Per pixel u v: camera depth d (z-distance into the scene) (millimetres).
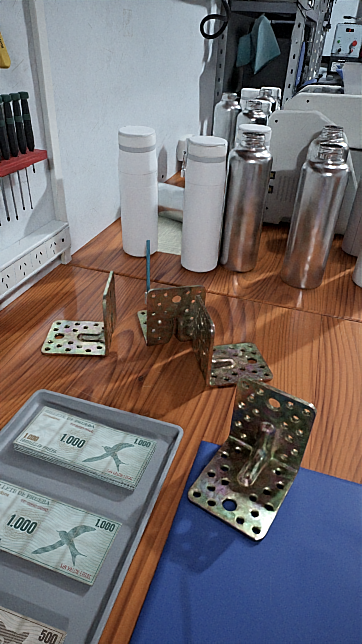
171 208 1080
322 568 406
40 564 391
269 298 825
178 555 410
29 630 346
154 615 367
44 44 689
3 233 708
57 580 386
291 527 439
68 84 795
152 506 437
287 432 470
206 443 523
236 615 370
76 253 946
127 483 458
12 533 413
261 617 370
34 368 624
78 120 851
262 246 1027
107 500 454
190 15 1328
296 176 1042
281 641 356
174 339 700
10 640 340
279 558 412
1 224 698
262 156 781
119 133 809
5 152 636
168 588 385
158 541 422
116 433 513
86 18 806
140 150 807
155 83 1178
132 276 875
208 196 802
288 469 491
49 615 363
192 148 769
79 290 814
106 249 970
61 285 827
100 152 963
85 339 678
